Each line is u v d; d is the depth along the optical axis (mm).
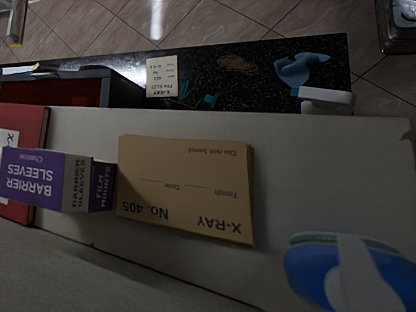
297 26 1570
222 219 370
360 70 1385
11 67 1636
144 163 445
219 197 378
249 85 935
